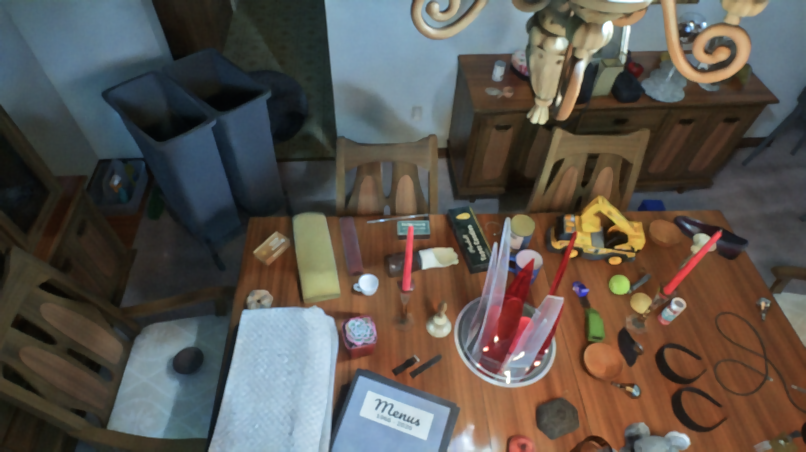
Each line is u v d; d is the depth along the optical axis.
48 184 1.842
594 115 2.406
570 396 1.444
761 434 1.391
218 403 1.371
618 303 1.652
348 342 1.438
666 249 1.807
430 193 1.836
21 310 1.348
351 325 1.460
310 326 1.404
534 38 0.843
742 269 1.760
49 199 1.844
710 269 1.755
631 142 1.787
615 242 1.662
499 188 2.780
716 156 2.727
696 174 2.831
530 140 2.510
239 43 3.951
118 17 2.286
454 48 2.564
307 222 1.774
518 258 1.657
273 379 1.345
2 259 1.698
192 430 1.591
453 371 1.481
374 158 1.740
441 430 1.288
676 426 1.398
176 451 1.419
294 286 1.655
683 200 2.988
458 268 1.723
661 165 2.745
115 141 2.857
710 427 1.368
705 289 1.700
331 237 1.793
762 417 1.422
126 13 2.275
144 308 1.733
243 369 1.363
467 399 1.428
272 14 4.263
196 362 1.664
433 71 2.664
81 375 1.515
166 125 2.365
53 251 1.782
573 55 0.661
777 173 3.169
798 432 1.397
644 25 2.552
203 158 2.073
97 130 2.784
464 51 2.583
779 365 1.527
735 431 1.394
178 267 2.561
